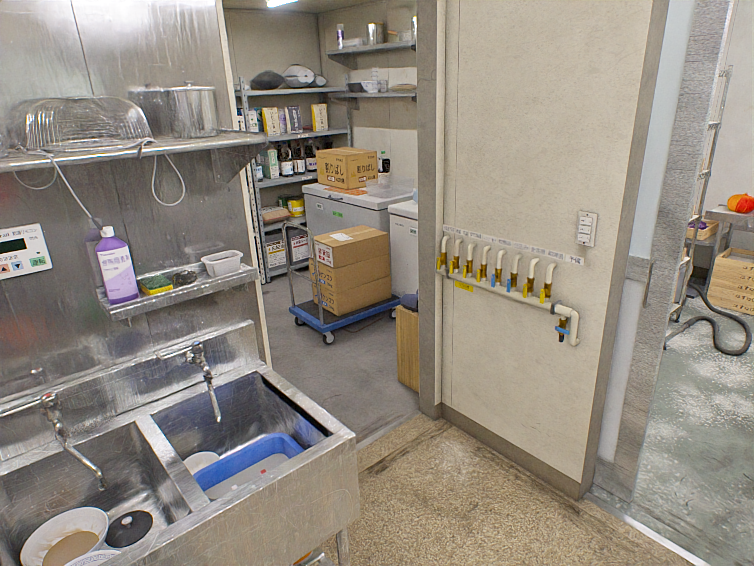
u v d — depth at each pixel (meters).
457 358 2.488
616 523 2.035
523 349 2.148
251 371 1.722
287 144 4.935
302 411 1.522
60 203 1.304
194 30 1.404
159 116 1.403
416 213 3.499
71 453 1.301
